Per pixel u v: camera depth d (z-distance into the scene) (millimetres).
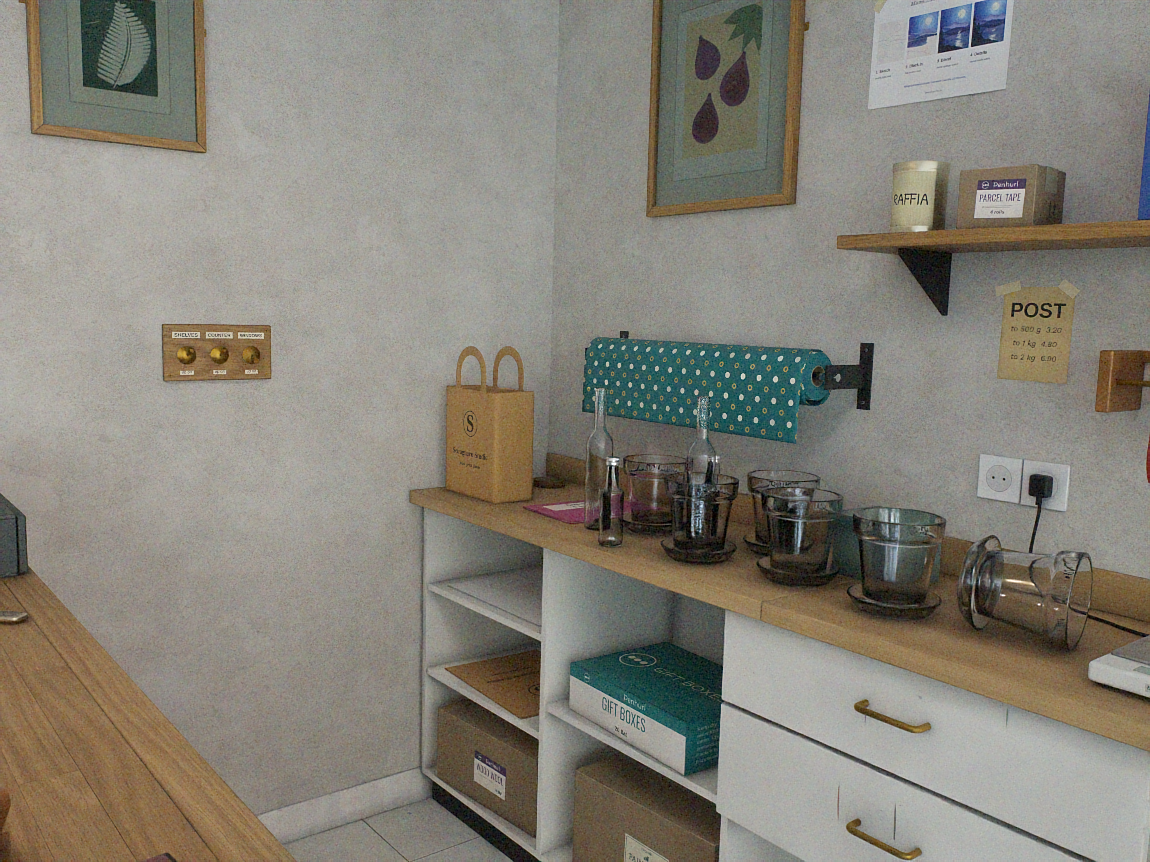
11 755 1019
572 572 2324
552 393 2945
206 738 2423
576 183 2805
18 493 2108
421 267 2643
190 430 2316
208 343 2303
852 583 1851
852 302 2105
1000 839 1420
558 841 2392
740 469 2379
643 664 2279
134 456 2245
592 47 2719
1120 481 1700
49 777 974
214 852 851
